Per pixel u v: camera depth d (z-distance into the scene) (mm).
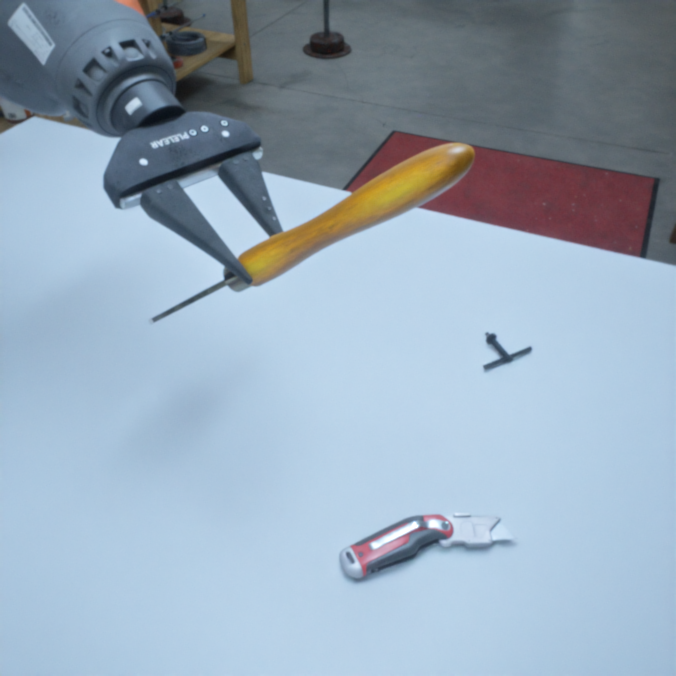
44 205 1044
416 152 2937
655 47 3881
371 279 898
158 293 877
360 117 3225
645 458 672
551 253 941
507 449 680
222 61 3788
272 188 1083
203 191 1077
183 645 535
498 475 656
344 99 3387
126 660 528
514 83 3522
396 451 679
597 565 585
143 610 557
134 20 543
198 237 511
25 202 1051
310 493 641
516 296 868
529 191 2674
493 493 641
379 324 828
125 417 715
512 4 4537
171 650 533
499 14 4383
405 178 433
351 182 2745
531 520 619
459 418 712
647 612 555
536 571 581
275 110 3291
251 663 525
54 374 765
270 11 4469
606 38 4010
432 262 927
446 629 544
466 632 542
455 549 597
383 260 931
